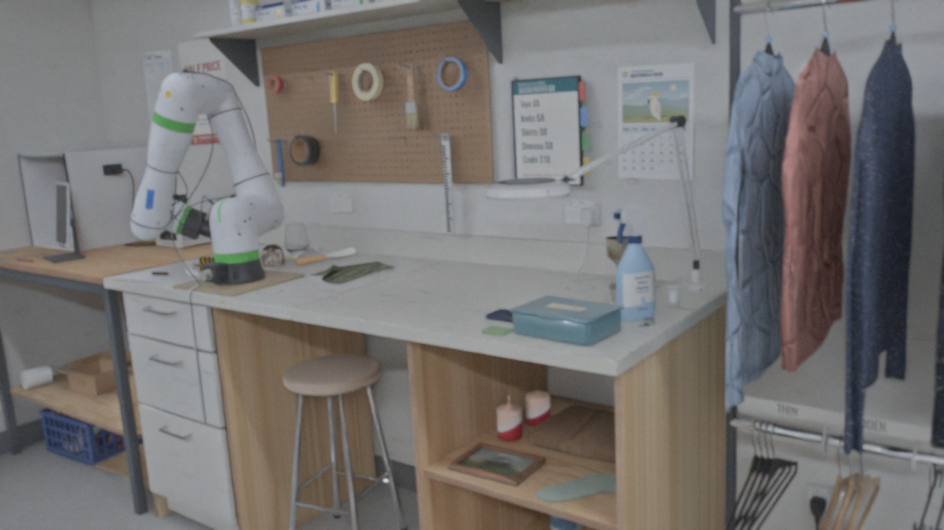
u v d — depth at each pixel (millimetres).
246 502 2535
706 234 2091
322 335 2752
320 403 2767
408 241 2706
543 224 2390
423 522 2015
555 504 1784
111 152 3337
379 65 2636
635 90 2132
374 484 2514
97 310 3795
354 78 2624
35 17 3475
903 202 1674
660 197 2149
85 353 3762
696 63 2024
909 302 1829
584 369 1568
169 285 2462
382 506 2835
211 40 2857
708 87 2016
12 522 2866
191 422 2554
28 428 3561
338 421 2845
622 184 2209
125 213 3406
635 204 2197
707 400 2010
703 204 2080
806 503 2062
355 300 2128
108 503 2971
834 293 1771
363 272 2474
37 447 3535
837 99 1650
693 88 2037
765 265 1705
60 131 3596
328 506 2834
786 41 1885
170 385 2590
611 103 2185
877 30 1768
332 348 2795
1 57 3375
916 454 1593
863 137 1335
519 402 2342
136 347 2676
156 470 2748
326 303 2112
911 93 1652
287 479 2668
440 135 2536
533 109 2279
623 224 1753
